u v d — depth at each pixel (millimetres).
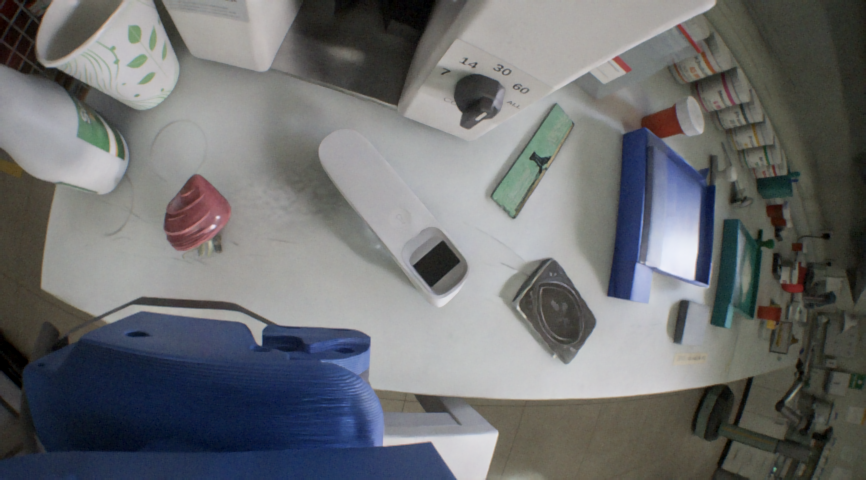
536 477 1406
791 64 292
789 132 454
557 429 1441
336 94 227
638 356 346
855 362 1312
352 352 53
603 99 325
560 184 297
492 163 271
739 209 486
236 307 65
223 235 200
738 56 378
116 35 92
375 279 237
